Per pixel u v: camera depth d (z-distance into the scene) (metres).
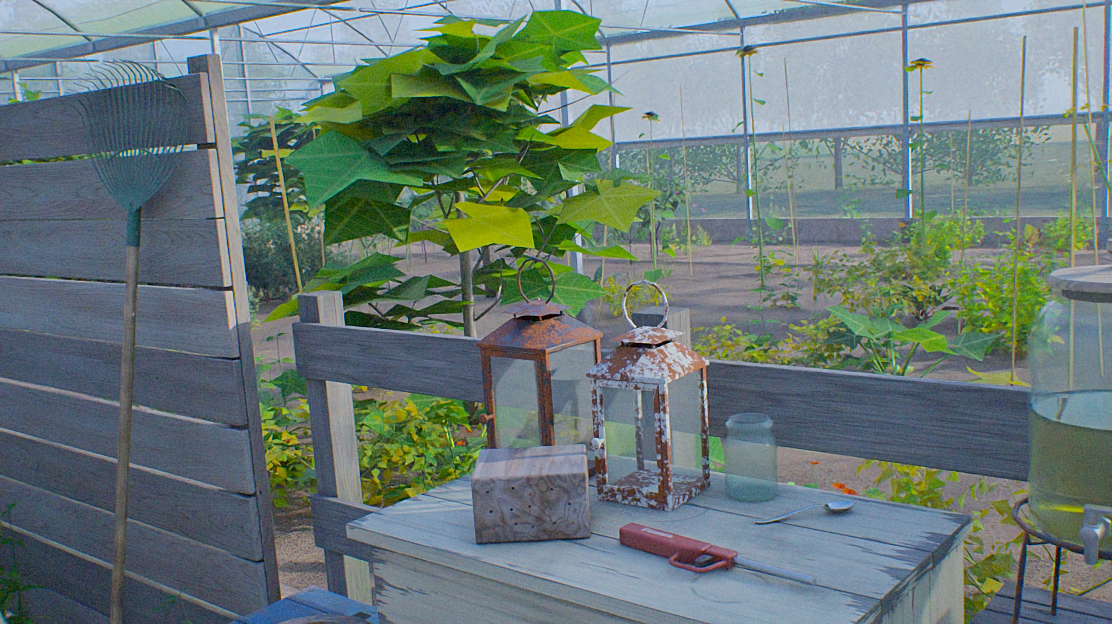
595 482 1.600
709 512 1.443
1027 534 1.098
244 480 2.363
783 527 1.371
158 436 2.573
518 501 1.369
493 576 1.317
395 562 1.458
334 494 2.342
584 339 1.588
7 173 2.856
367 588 2.419
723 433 1.641
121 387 2.396
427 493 1.602
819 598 1.159
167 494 2.591
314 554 3.772
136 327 2.555
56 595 3.102
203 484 2.497
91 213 2.603
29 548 3.169
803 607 1.140
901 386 1.445
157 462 2.597
